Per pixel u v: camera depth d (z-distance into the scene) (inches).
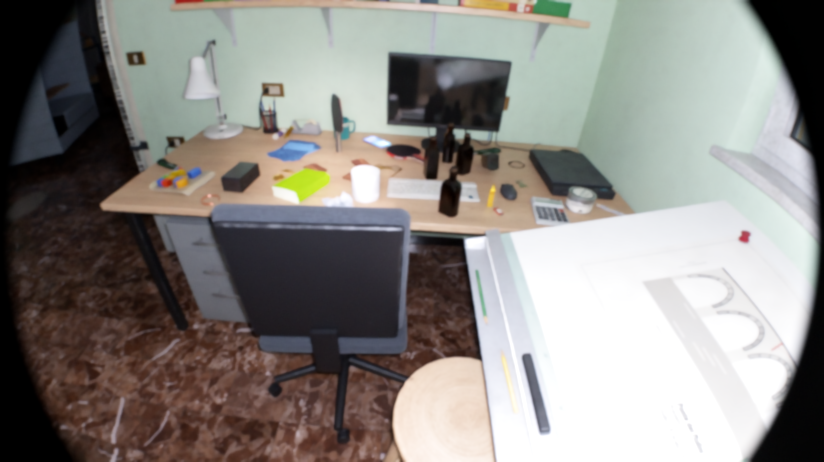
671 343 22.61
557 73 66.62
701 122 39.54
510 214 49.17
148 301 69.09
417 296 75.49
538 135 73.95
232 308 62.85
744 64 32.13
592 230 34.15
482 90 61.72
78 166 119.05
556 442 19.08
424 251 88.54
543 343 25.18
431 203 50.48
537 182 58.14
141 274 75.39
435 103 63.32
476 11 51.21
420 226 46.26
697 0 38.44
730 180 35.04
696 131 40.43
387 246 29.91
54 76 133.84
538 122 72.36
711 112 37.82
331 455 48.26
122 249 81.97
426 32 63.51
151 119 73.92
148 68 67.49
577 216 49.79
